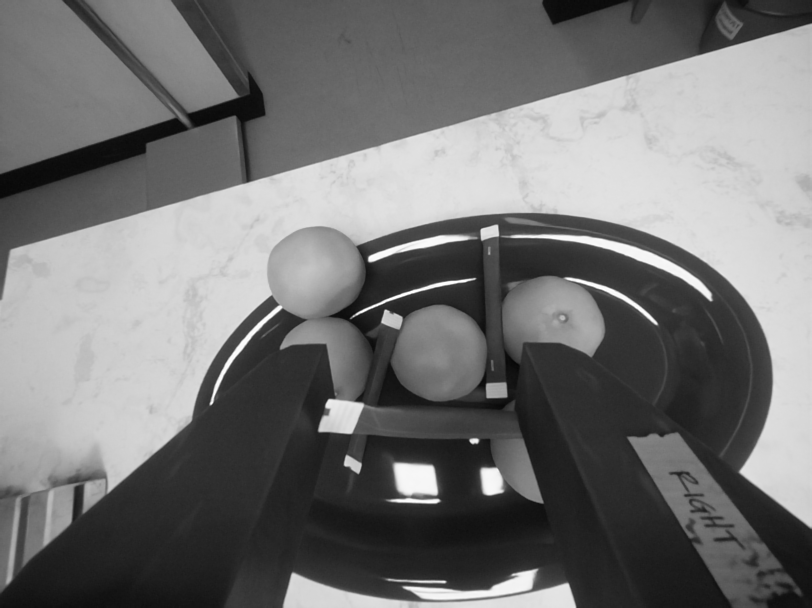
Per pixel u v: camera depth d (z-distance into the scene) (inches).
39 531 9.02
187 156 49.48
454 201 11.64
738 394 7.75
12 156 51.58
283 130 52.79
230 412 3.23
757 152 10.57
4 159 51.74
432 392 7.98
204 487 2.59
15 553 9.02
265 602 2.45
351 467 9.35
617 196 10.85
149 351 11.80
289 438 2.94
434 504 8.85
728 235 10.03
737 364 7.95
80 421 11.46
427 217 11.63
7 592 2.07
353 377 8.36
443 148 12.28
